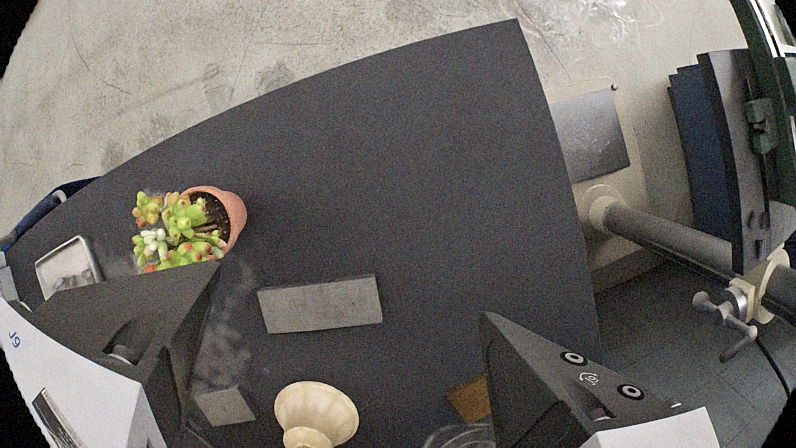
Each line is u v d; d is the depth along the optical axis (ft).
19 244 1.160
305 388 1.205
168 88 3.914
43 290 1.136
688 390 2.182
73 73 3.811
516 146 1.137
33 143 3.921
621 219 3.310
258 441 1.275
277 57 3.903
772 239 1.265
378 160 1.138
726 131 1.217
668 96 3.984
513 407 0.317
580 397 0.281
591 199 3.881
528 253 1.181
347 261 1.177
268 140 1.126
